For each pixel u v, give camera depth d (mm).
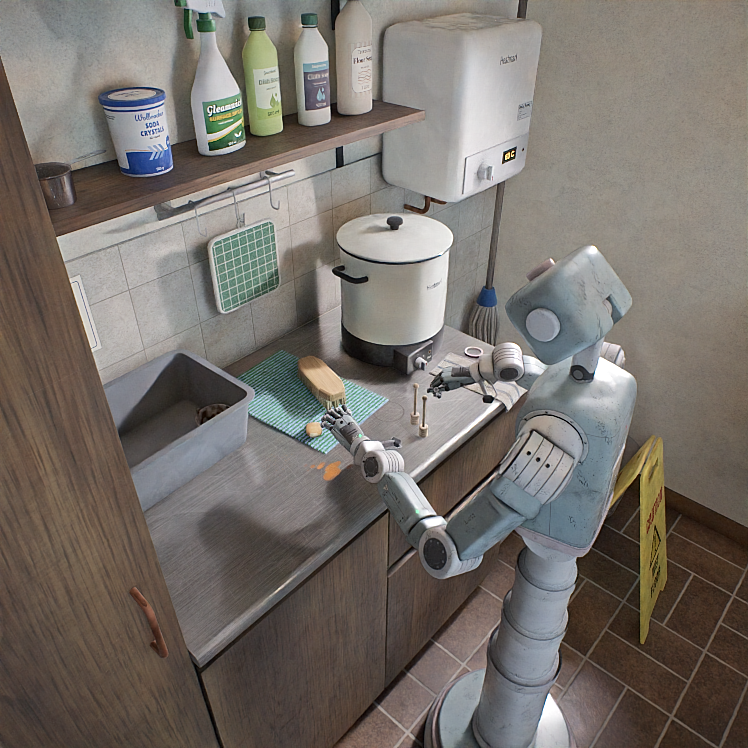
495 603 2084
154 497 1222
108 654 848
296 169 1544
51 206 984
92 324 1284
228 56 1285
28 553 687
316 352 1666
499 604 2080
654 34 1751
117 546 782
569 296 838
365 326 1551
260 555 1141
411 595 1611
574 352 871
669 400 2227
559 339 868
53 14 1020
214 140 1183
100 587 788
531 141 2144
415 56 1498
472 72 1451
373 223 1548
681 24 1696
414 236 1487
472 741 1590
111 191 1054
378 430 1416
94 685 852
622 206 2032
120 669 879
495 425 1573
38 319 590
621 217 2050
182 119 1266
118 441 718
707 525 2334
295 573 1112
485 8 1833
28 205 543
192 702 1050
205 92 1135
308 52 1283
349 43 1351
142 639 889
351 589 1333
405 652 1756
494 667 1370
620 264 2125
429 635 1855
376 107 1505
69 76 1077
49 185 965
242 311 1584
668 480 2378
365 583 1374
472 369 1270
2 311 562
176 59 1206
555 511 1013
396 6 1572
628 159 1953
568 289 840
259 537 1174
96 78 1111
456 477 1519
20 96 1033
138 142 1072
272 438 1394
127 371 1397
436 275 1492
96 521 741
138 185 1077
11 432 615
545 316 853
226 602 1063
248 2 1270
